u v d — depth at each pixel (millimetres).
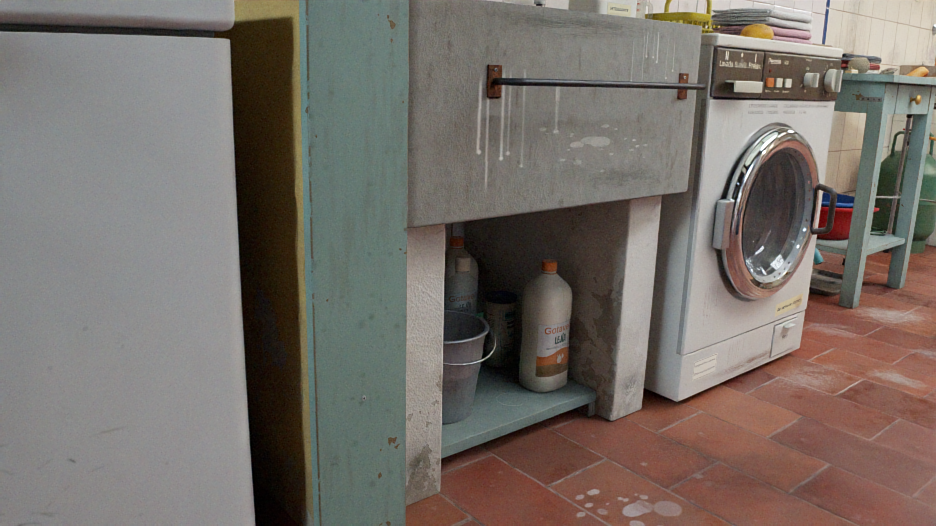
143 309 842
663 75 1399
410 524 1243
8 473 782
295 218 969
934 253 3388
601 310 1614
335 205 942
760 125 1673
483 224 1893
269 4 948
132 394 854
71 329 796
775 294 1889
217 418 930
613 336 1596
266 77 983
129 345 840
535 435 1567
